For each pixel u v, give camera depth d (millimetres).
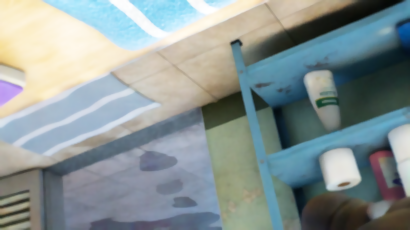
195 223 3794
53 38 484
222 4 450
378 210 101
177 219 3638
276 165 1716
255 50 1985
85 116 2179
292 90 1999
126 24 464
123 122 2267
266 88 1951
